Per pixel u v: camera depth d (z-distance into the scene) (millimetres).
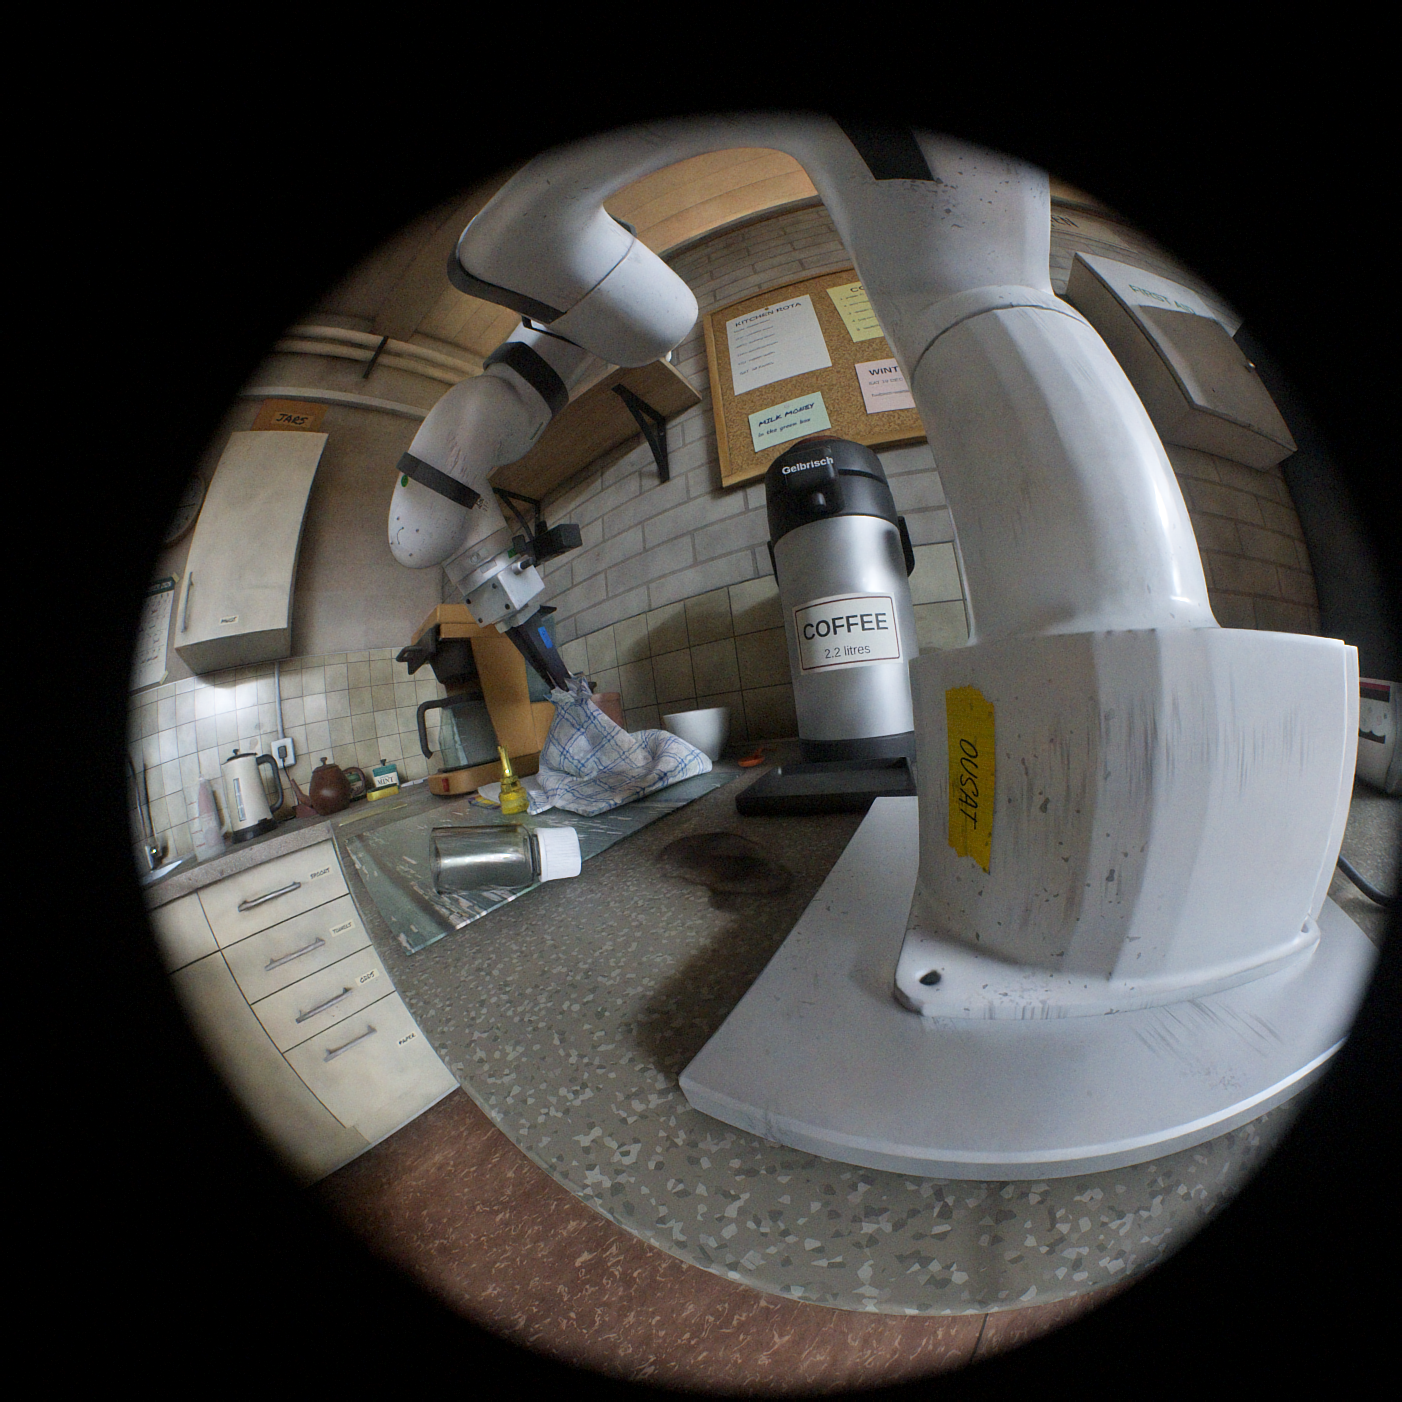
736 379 531
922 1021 62
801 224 319
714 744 524
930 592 516
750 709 672
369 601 823
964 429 67
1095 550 52
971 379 57
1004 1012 55
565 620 831
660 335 128
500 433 158
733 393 542
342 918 442
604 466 705
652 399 544
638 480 678
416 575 1003
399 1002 514
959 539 91
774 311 452
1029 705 57
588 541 760
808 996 76
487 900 152
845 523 311
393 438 680
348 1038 330
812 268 388
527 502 785
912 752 351
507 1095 52
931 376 67
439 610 461
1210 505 249
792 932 103
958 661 71
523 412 165
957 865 81
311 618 595
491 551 248
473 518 219
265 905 245
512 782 340
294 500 293
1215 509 245
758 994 79
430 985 85
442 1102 505
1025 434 53
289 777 547
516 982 97
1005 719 63
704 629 676
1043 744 56
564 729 376
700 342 543
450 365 655
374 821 387
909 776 267
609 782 386
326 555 593
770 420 531
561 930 132
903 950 80
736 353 512
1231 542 246
